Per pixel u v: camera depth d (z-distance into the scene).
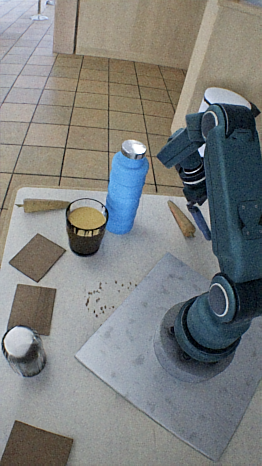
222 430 0.452
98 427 0.444
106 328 0.548
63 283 0.610
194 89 1.969
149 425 0.459
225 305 0.370
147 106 2.729
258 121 2.180
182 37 3.286
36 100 2.506
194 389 0.497
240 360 0.544
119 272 0.650
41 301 0.572
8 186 1.788
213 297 0.393
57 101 2.540
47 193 0.765
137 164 0.578
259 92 1.990
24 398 0.453
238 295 0.359
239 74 1.887
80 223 0.614
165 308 0.595
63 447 0.410
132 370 0.505
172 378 0.505
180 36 3.277
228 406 0.482
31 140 2.116
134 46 3.362
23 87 2.640
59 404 0.458
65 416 0.447
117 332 0.547
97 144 2.202
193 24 3.155
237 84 1.945
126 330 0.552
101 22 3.113
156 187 2.000
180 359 0.484
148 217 0.769
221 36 1.685
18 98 2.492
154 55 3.461
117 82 2.987
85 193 0.787
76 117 2.406
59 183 1.875
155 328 0.564
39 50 3.346
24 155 1.996
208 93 1.745
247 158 0.369
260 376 0.526
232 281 0.369
